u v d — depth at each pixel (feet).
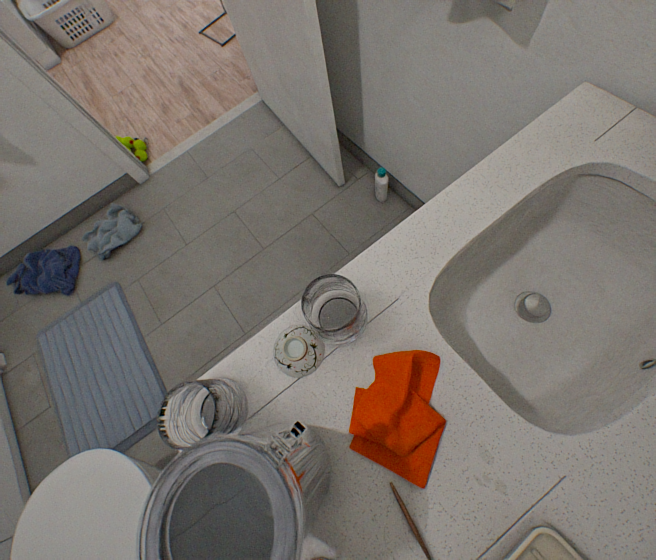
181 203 5.709
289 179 5.524
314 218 5.151
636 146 1.702
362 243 4.850
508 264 2.099
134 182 5.977
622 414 1.300
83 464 2.832
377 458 1.351
